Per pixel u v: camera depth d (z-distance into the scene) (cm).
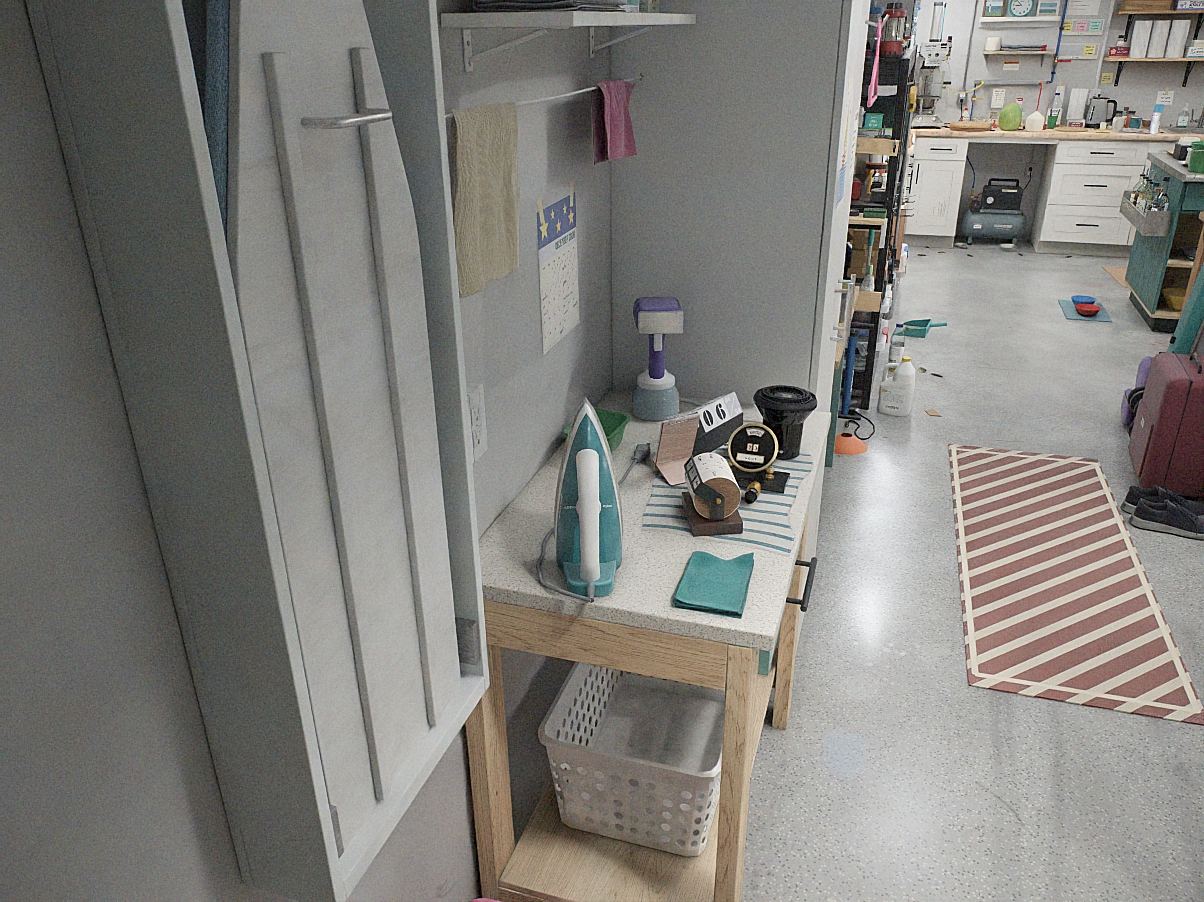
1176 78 705.1
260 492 82.7
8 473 73.2
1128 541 328.0
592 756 175.8
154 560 89.4
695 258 211.3
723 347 217.9
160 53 67.7
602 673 215.2
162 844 95.2
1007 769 230.0
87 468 80.5
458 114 120.0
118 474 83.8
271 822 102.1
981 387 468.5
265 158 81.5
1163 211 521.4
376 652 111.0
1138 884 199.0
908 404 432.2
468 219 125.0
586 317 205.8
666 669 144.7
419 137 106.9
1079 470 380.0
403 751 121.0
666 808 177.5
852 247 487.3
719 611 141.0
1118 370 488.4
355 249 96.5
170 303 76.9
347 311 96.5
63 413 77.4
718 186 203.2
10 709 76.0
